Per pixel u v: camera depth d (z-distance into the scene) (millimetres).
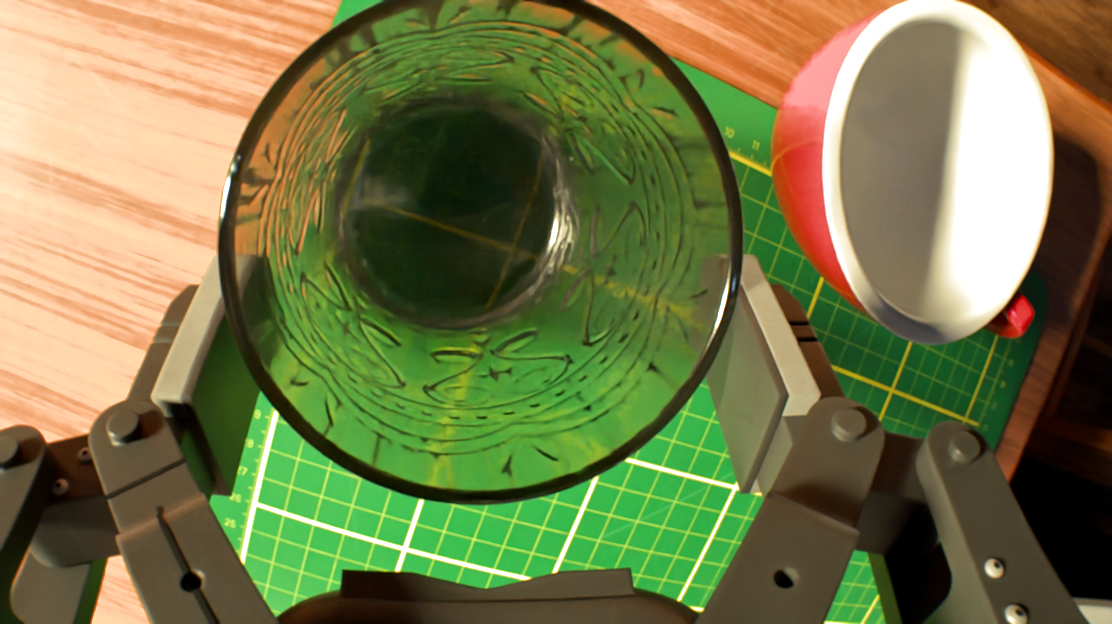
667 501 231
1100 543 1040
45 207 180
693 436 227
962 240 191
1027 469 1233
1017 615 63
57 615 78
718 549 239
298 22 184
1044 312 248
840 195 151
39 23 168
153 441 81
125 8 173
